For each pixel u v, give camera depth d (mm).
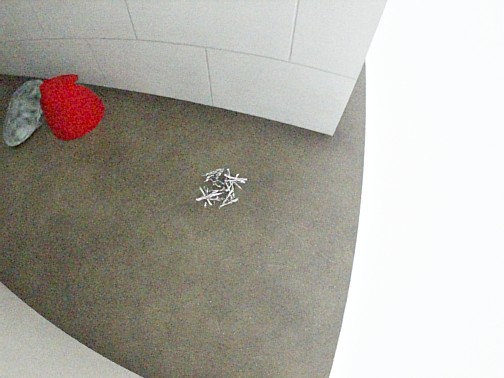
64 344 358
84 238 524
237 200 586
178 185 601
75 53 667
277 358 422
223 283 494
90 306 451
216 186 603
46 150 647
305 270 510
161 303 468
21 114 643
